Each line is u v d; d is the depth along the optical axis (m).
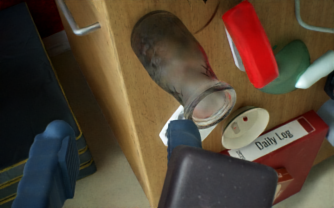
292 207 0.966
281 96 0.724
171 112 0.616
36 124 0.965
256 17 0.508
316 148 0.820
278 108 0.747
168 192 0.093
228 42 0.571
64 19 1.159
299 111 0.790
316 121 0.785
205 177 0.092
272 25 0.588
